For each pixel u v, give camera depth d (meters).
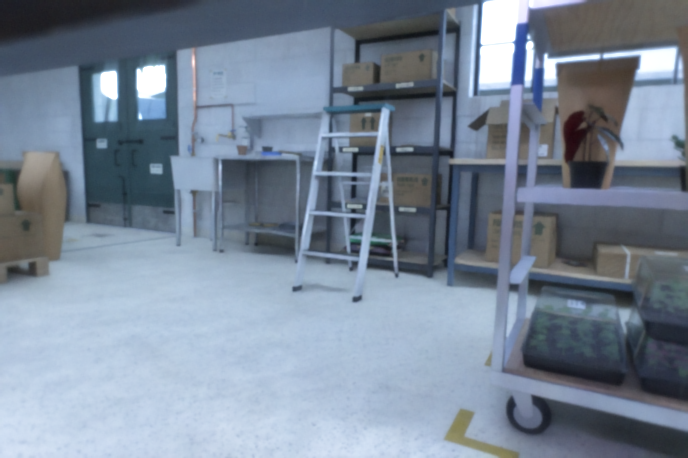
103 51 0.119
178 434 1.259
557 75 1.490
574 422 1.372
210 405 1.419
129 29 0.100
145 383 1.553
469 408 1.439
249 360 1.763
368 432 1.292
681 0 1.116
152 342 1.922
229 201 4.577
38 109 6.185
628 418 1.402
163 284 2.893
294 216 4.329
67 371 1.630
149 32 0.102
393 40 3.668
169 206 5.154
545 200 1.180
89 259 3.621
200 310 2.376
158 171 5.181
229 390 1.519
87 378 1.580
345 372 1.678
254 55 4.358
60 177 3.465
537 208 3.291
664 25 1.297
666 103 2.865
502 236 1.235
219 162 3.958
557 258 3.179
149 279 3.015
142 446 1.201
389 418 1.369
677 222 2.901
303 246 2.826
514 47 1.170
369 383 1.594
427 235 3.712
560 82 1.483
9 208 2.826
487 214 3.465
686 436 1.311
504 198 1.222
